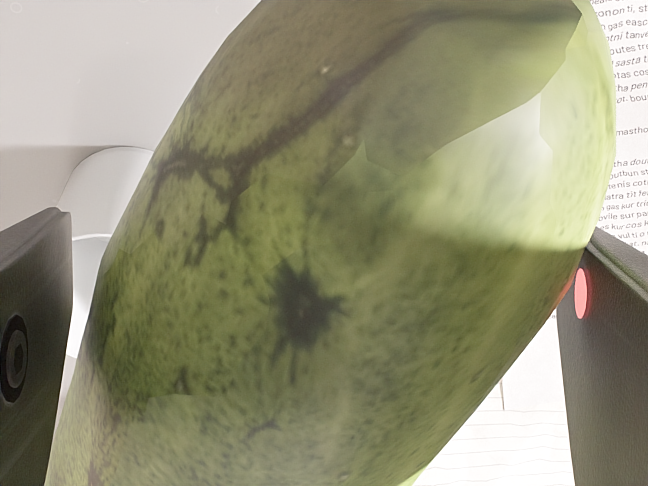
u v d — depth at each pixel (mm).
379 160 102
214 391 117
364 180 102
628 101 397
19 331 115
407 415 118
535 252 110
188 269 115
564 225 110
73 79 392
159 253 118
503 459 503
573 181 108
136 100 398
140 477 129
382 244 104
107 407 128
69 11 377
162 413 122
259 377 114
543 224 108
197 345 116
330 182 103
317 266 107
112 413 128
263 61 108
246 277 111
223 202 110
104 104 398
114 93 396
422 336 110
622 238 434
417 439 123
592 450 122
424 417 119
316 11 106
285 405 114
